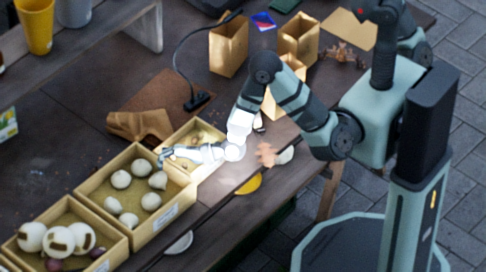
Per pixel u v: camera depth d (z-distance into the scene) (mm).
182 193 3877
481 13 5688
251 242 4788
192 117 4188
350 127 3792
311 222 4908
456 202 4981
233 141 3833
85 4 4049
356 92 3844
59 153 4084
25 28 3936
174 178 3960
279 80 3663
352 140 3793
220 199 3974
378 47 3745
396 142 3900
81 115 4191
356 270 4452
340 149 3760
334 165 4724
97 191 3940
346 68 4352
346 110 3812
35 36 3950
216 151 3839
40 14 3879
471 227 4904
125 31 4438
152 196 3867
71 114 4194
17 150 4089
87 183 3900
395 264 4160
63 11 4053
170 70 4326
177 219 3919
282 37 4236
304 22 4306
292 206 4915
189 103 4198
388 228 4074
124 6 4175
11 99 3898
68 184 4001
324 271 4447
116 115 4106
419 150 3805
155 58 4368
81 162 4061
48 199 3961
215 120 4187
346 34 4456
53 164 4053
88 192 3929
